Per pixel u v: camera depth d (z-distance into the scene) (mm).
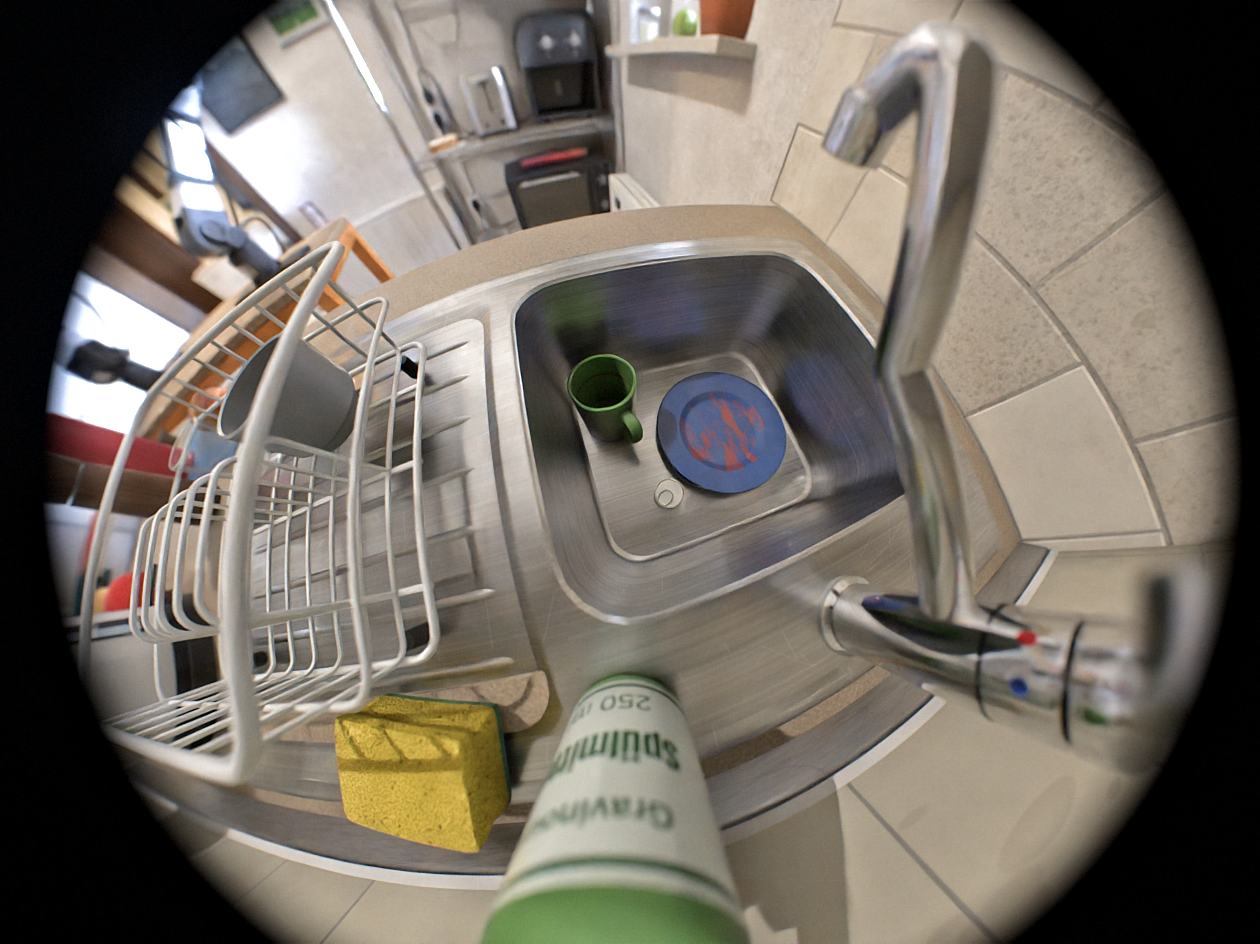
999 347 128
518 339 193
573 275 209
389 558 113
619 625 125
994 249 103
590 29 304
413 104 408
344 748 65
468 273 217
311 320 1496
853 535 141
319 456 156
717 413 352
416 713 91
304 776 74
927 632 66
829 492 280
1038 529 123
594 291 230
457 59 343
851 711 107
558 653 120
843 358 234
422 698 104
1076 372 80
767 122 215
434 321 193
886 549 138
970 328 146
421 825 56
